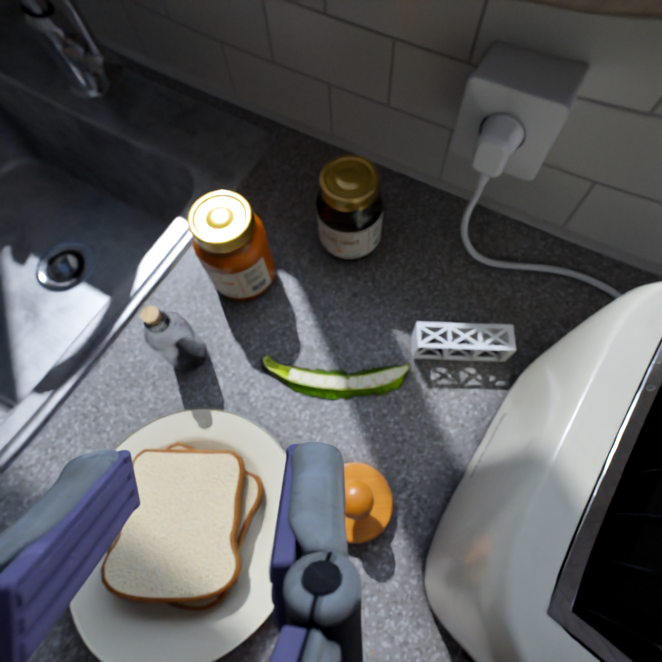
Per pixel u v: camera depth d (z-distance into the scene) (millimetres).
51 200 781
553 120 369
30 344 678
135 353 481
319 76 517
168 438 430
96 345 483
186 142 591
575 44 365
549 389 299
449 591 289
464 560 273
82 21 528
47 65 650
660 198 434
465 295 491
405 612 381
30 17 556
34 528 85
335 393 451
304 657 60
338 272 509
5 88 666
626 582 254
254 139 588
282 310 494
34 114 683
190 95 627
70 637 388
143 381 469
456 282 498
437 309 486
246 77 581
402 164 563
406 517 408
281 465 415
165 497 390
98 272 722
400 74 461
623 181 436
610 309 295
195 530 379
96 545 95
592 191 460
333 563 72
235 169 569
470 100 391
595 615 264
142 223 755
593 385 257
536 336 470
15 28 673
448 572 298
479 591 239
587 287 489
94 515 93
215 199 427
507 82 368
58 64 594
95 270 724
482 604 234
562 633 214
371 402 450
